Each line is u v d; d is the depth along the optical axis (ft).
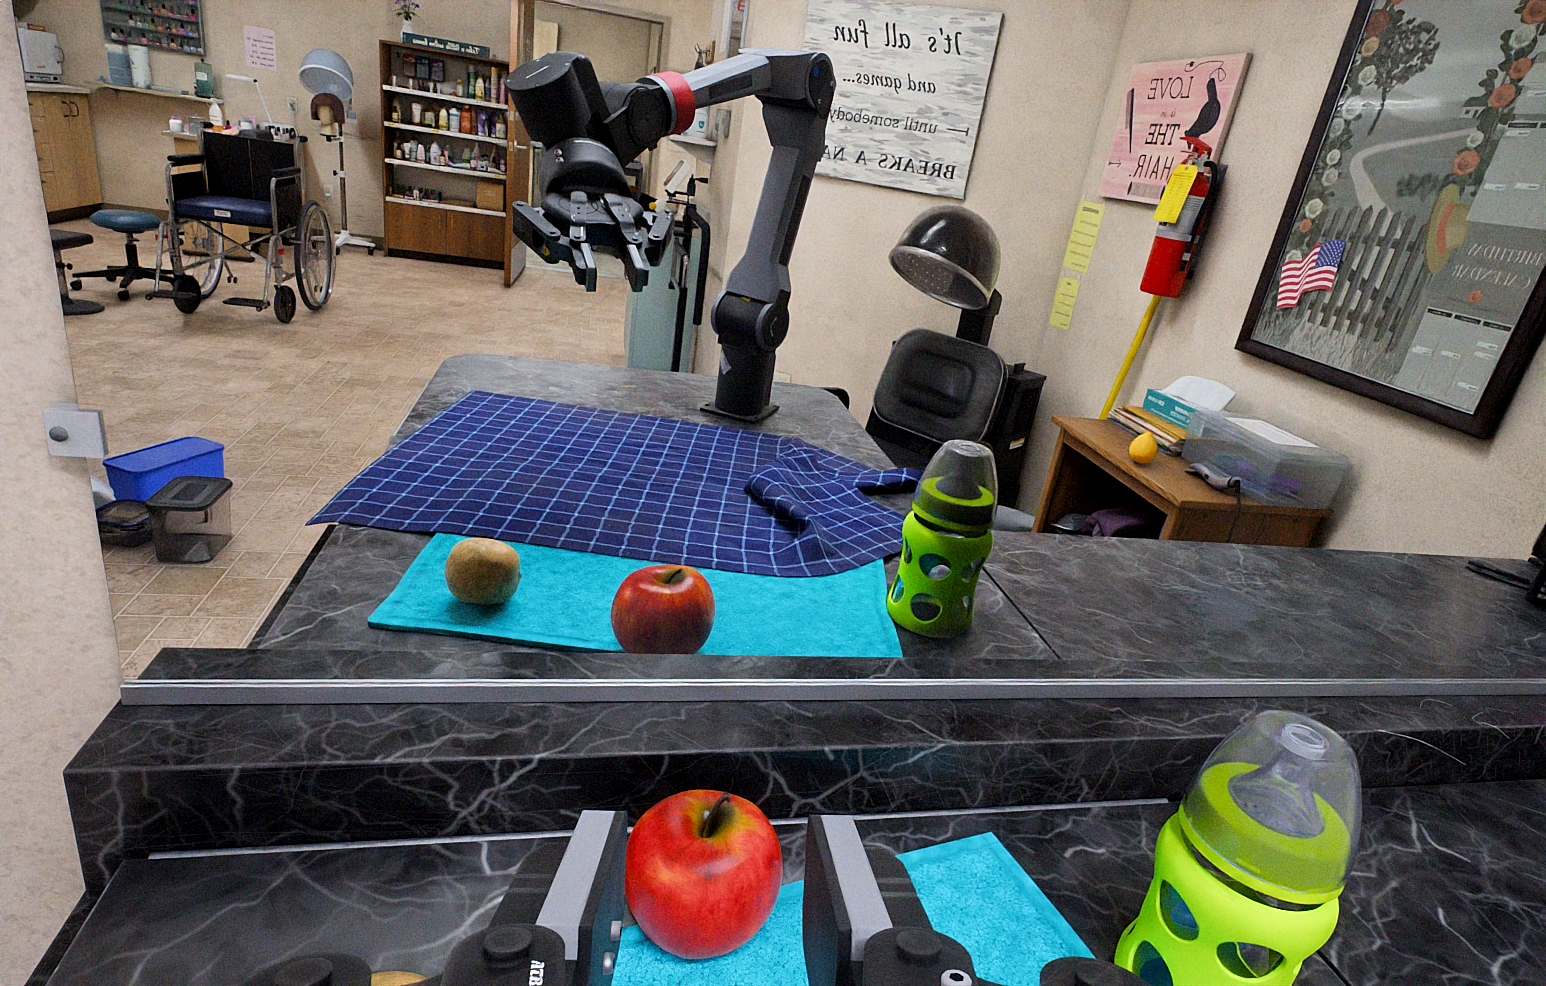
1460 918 1.524
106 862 1.236
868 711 1.581
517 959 0.294
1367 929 1.465
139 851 1.241
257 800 1.253
